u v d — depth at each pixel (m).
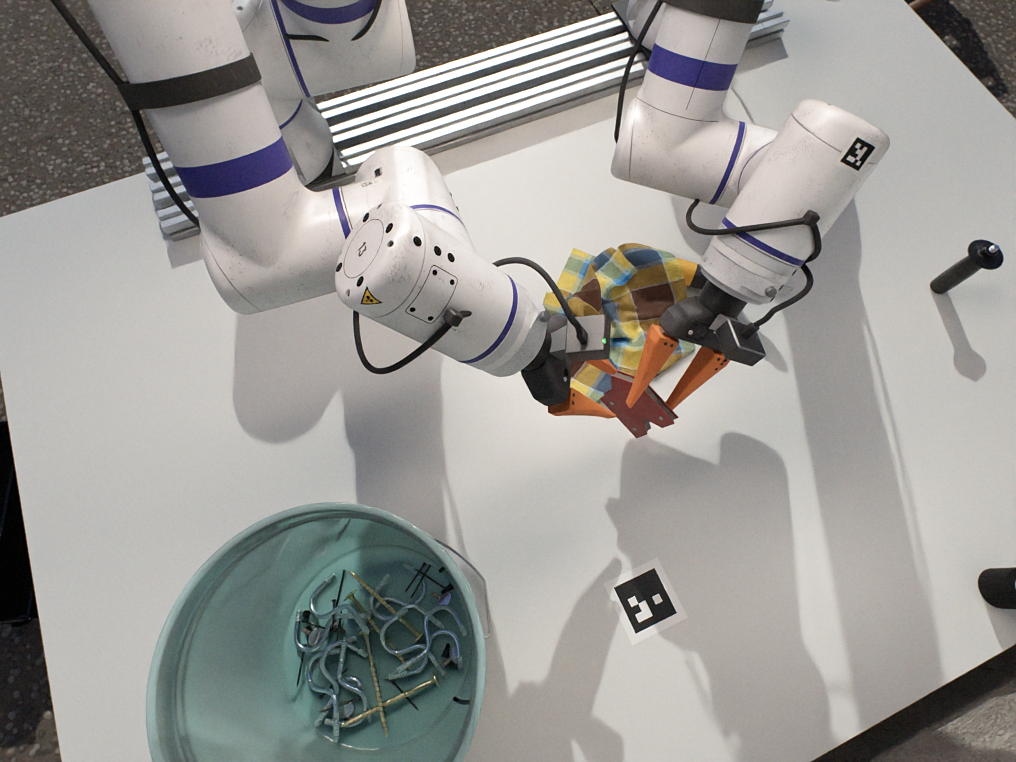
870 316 0.969
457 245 0.490
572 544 0.833
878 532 0.847
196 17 0.423
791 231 0.575
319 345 0.932
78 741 0.738
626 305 0.955
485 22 2.457
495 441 0.883
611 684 0.771
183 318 0.944
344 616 0.767
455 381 0.915
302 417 0.890
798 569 0.827
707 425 0.898
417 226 0.453
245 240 0.518
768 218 0.578
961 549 0.840
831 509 0.857
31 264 0.973
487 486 0.859
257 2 0.746
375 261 0.446
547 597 0.807
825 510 0.856
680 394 0.745
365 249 0.464
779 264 0.596
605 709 0.761
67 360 0.915
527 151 1.075
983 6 2.515
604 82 1.085
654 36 1.076
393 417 0.893
